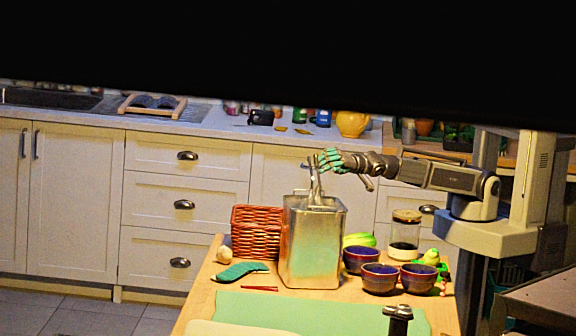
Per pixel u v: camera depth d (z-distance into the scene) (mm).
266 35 756
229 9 754
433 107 762
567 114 757
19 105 6424
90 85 834
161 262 6478
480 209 4830
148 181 6388
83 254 6496
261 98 779
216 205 6399
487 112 761
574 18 741
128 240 6457
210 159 6353
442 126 6721
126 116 6394
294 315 3872
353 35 753
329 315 3899
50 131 6367
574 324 3578
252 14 753
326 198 4242
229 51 761
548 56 748
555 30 744
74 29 767
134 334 6155
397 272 4118
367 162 4362
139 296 6600
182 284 6487
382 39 752
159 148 6358
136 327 6247
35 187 6431
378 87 763
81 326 6192
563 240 4889
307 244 4089
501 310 3716
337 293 4115
